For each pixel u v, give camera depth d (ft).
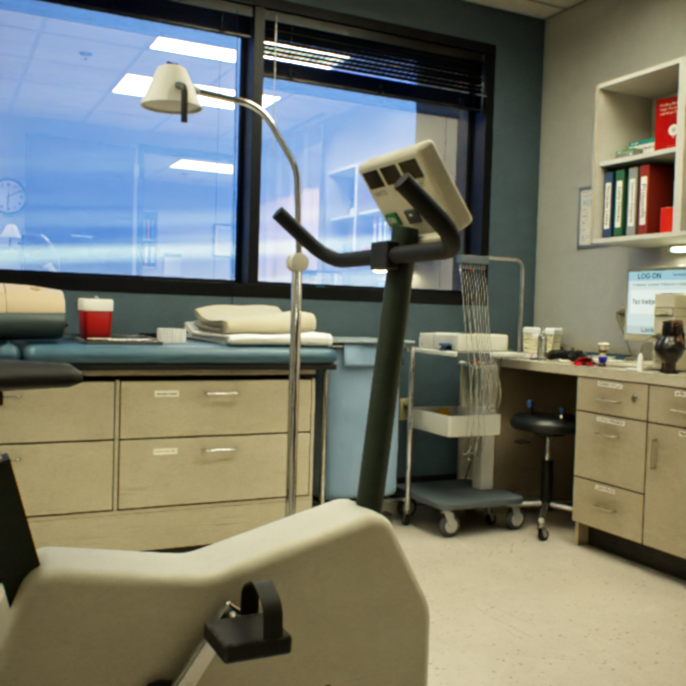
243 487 10.080
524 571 9.985
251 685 4.257
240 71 12.755
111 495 9.377
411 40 13.648
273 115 12.607
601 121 12.030
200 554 4.458
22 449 8.933
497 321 14.621
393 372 4.744
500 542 11.245
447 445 14.265
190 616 4.096
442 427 11.541
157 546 9.651
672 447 9.692
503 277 14.638
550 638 7.911
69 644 3.842
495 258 11.526
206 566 4.269
